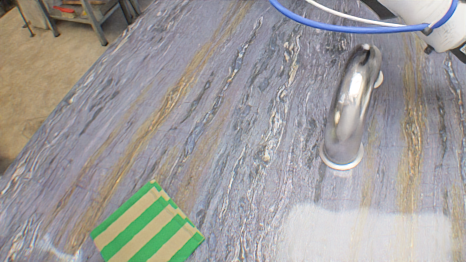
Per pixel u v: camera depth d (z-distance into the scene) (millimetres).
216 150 382
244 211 309
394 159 373
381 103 458
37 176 294
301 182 347
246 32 615
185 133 402
